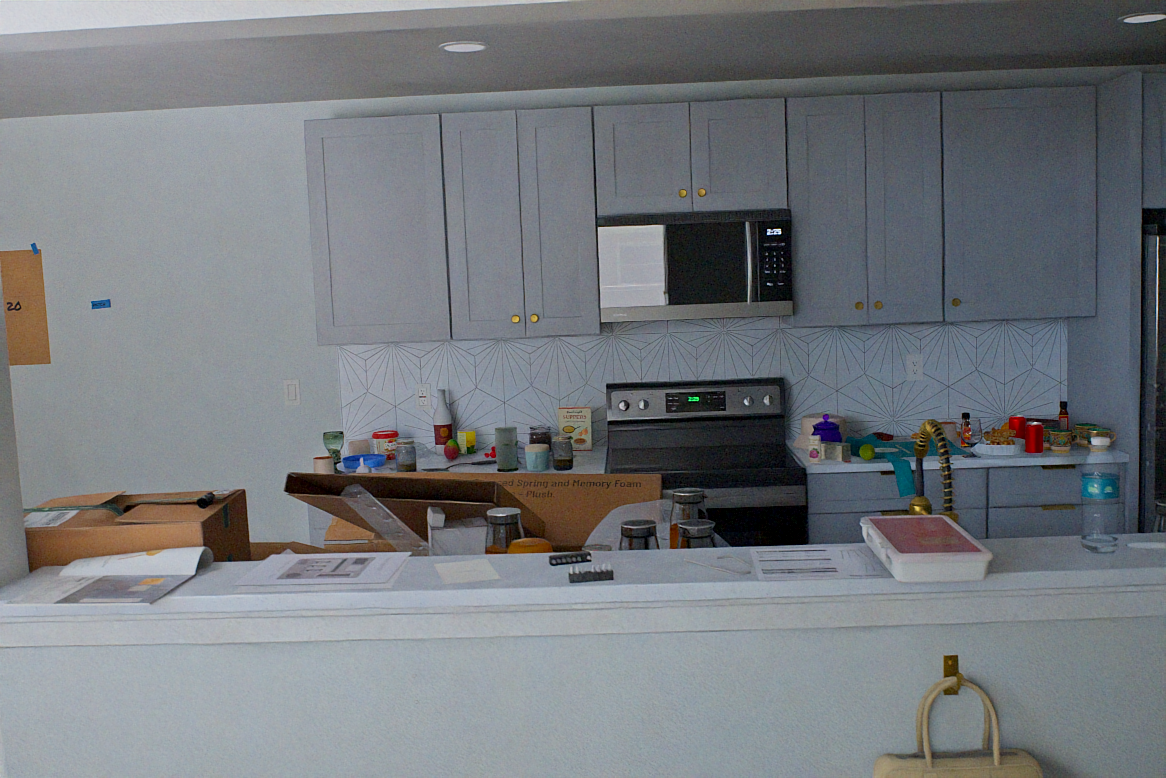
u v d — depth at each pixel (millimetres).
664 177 4657
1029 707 2029
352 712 2077
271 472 5184
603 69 4487
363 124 4674
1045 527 4453
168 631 2057
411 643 2059
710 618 2016
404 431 5135
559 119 4642
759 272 4606
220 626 2052
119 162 5059
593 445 5110
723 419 4989
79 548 2289
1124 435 4413
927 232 4632
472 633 2035
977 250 4639
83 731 2102
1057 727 2031
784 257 4594
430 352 5093
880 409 5044
